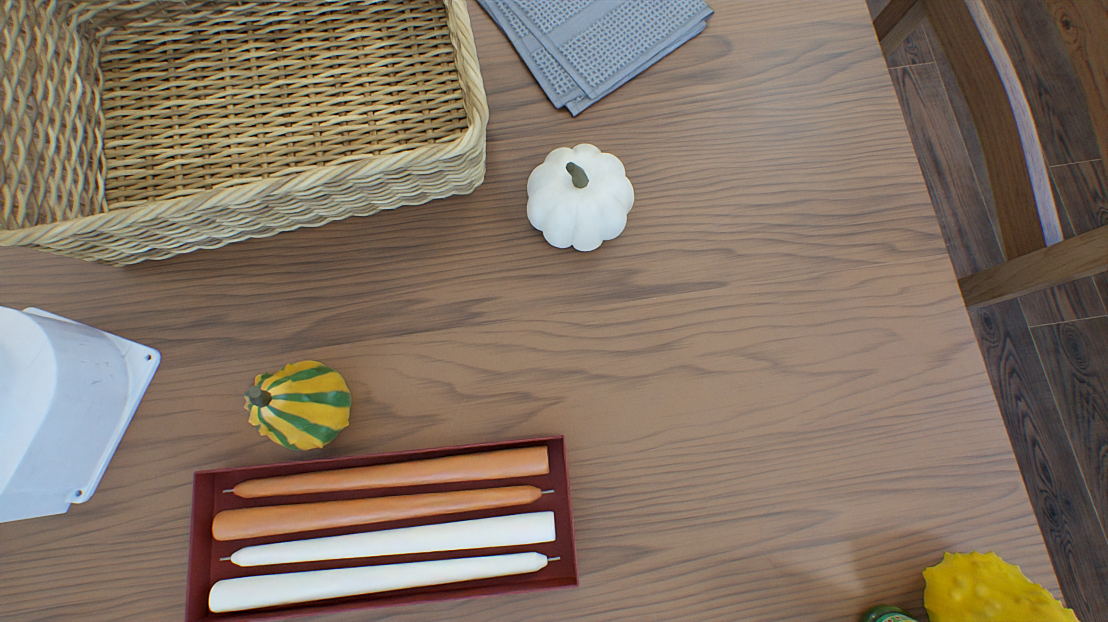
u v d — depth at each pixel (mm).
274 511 432
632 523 451
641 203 516
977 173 1354
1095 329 1263
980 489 457
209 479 449
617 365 481
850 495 456
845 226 511
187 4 540
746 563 444
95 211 495
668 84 546
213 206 417
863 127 535
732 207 515
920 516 452
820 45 557
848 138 532
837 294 496
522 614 435
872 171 524
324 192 435
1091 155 1365
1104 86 518
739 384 477
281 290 496
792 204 516
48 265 501
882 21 750
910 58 1429
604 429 468
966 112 1393
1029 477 1187
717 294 496
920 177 523
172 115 529
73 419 419
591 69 538
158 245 463
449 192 502
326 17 554
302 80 541
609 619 434
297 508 433
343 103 534
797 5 568
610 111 539
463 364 481
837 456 463
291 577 423
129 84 538
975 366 481
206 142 522
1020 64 1425
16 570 442
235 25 554
